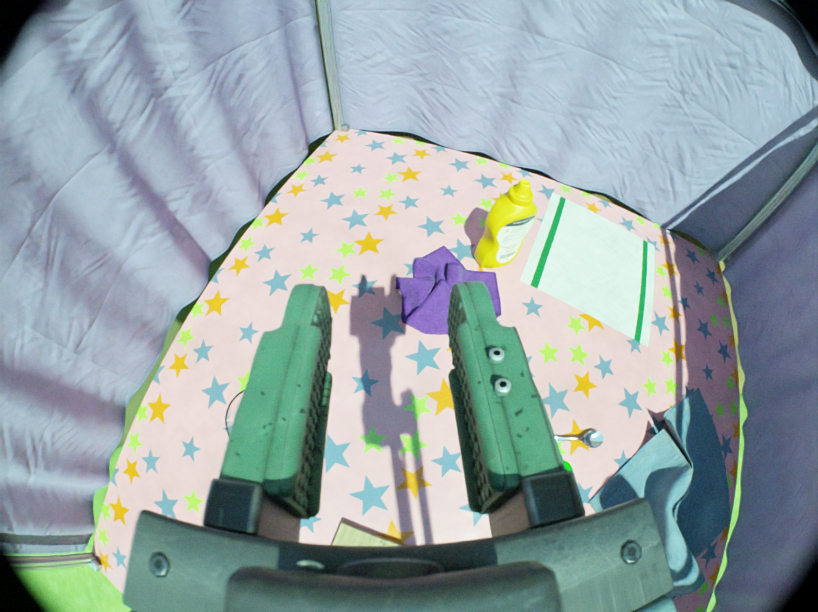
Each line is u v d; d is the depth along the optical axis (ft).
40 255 0.688
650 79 1.379
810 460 0.669
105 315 1.120
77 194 0.813
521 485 0.176
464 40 1.672
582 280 1.914
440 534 1.225
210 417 1.429
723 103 1.165
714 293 1.931
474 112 2.175
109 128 0.828
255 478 0.171
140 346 1.396
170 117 1.141
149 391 1.456
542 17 1.347
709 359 1.649
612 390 1.566
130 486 1.166
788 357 1.150
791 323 1.150
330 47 1.899
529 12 1.363
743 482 1.163
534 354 1.668
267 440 0.193
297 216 2.100
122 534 1.007
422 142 2.557
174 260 1.491
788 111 0.844
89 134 0.727
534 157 2.343
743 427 1.371
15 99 0.326
